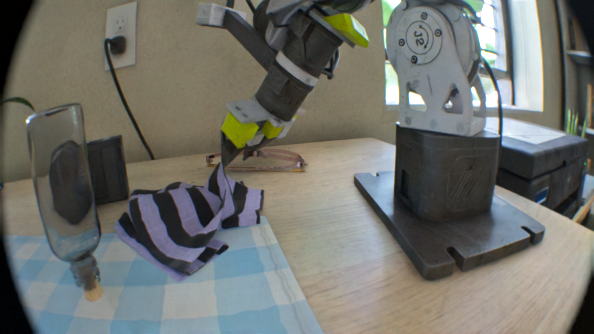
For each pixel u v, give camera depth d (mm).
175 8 437
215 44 476
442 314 118
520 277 126
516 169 272
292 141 557
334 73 552
